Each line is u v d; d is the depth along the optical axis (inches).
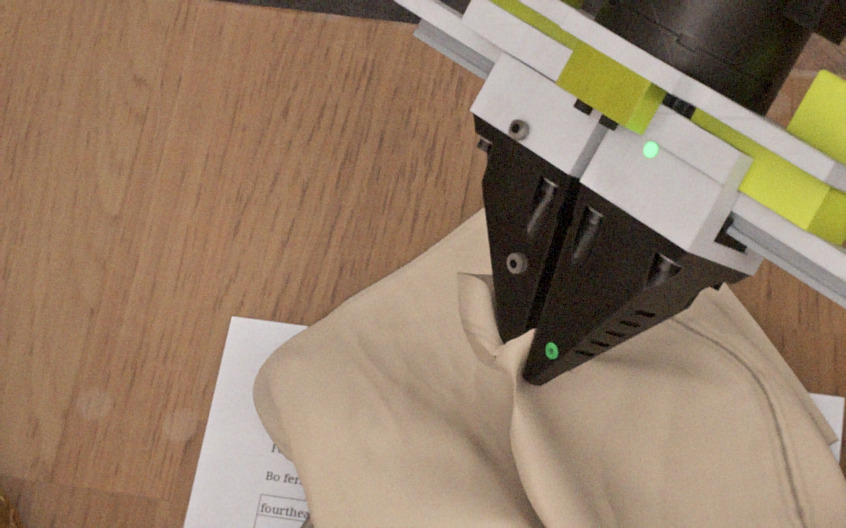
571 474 25.47
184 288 29.69
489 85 25.31
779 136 22.98
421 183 30.34
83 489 28.35
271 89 31.16
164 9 31.89
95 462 28.52
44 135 30.94
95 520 28.14
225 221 30.17
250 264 29.83
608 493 26.18
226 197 30.35
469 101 30.94
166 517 28.12
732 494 27.26
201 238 30.05
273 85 31.20
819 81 23.88
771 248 23.52
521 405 25.17
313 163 30.56
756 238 23.65
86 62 31.50
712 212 23.36
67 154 30.78
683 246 23.42
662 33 23.70
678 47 23.65
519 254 25.17
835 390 28.61
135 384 29.04
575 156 24.44
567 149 24.52
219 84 31.24
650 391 26.60
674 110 24.37
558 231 24.87
